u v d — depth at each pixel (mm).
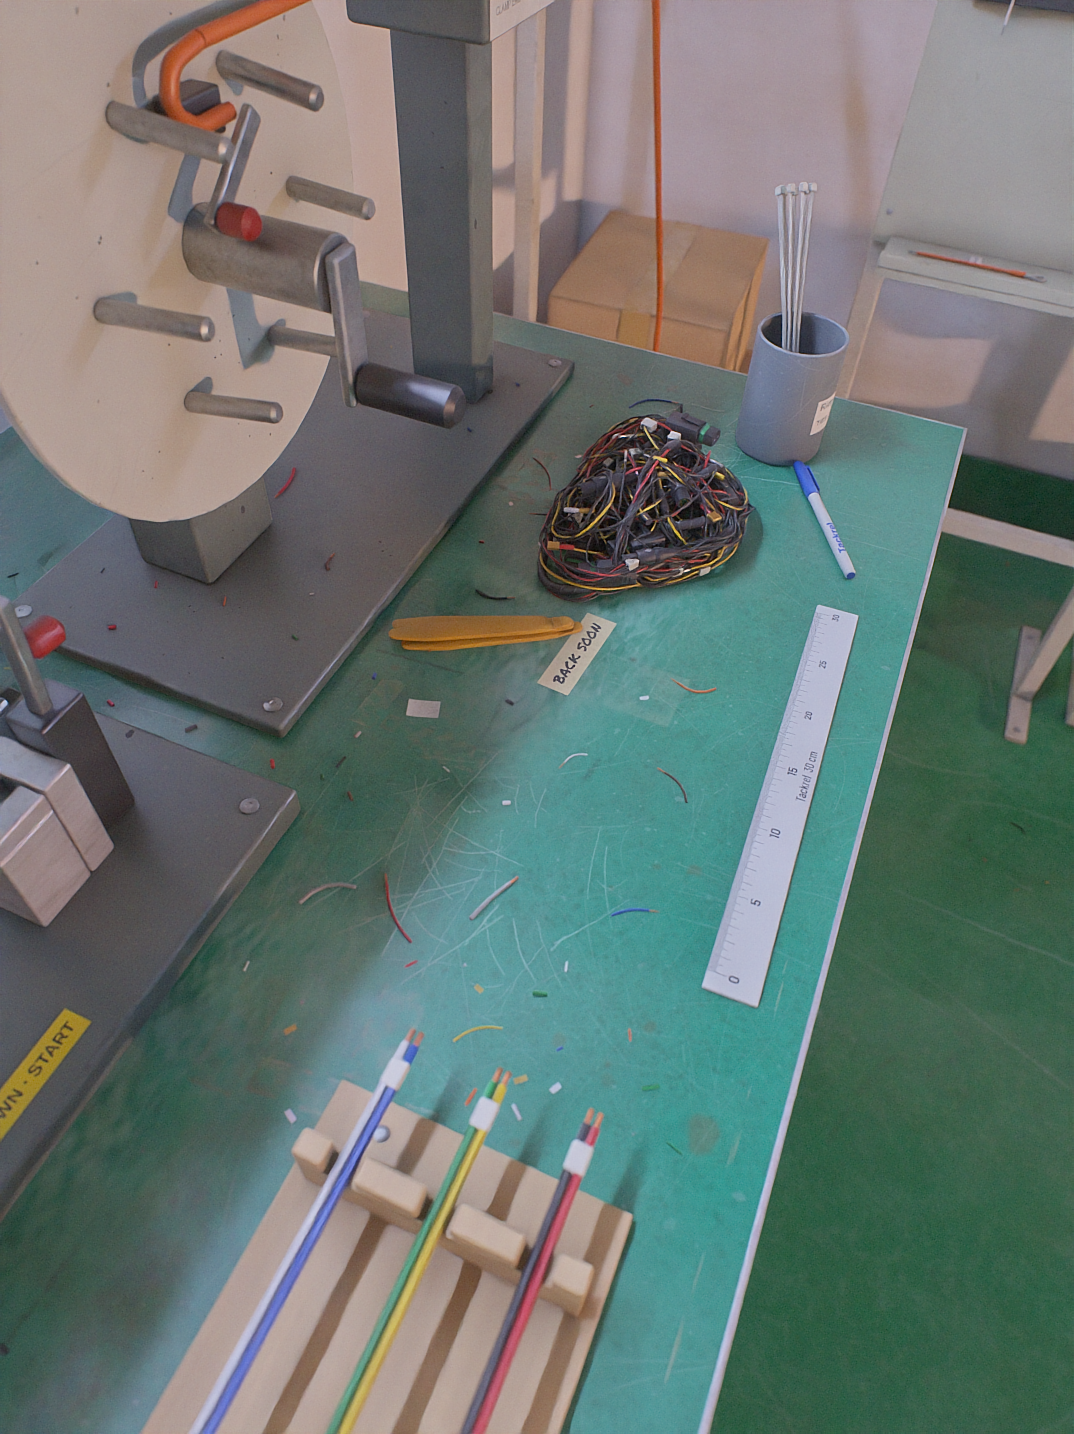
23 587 698
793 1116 1261
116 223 470
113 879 522
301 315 633
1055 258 1225
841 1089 1286
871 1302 1127
